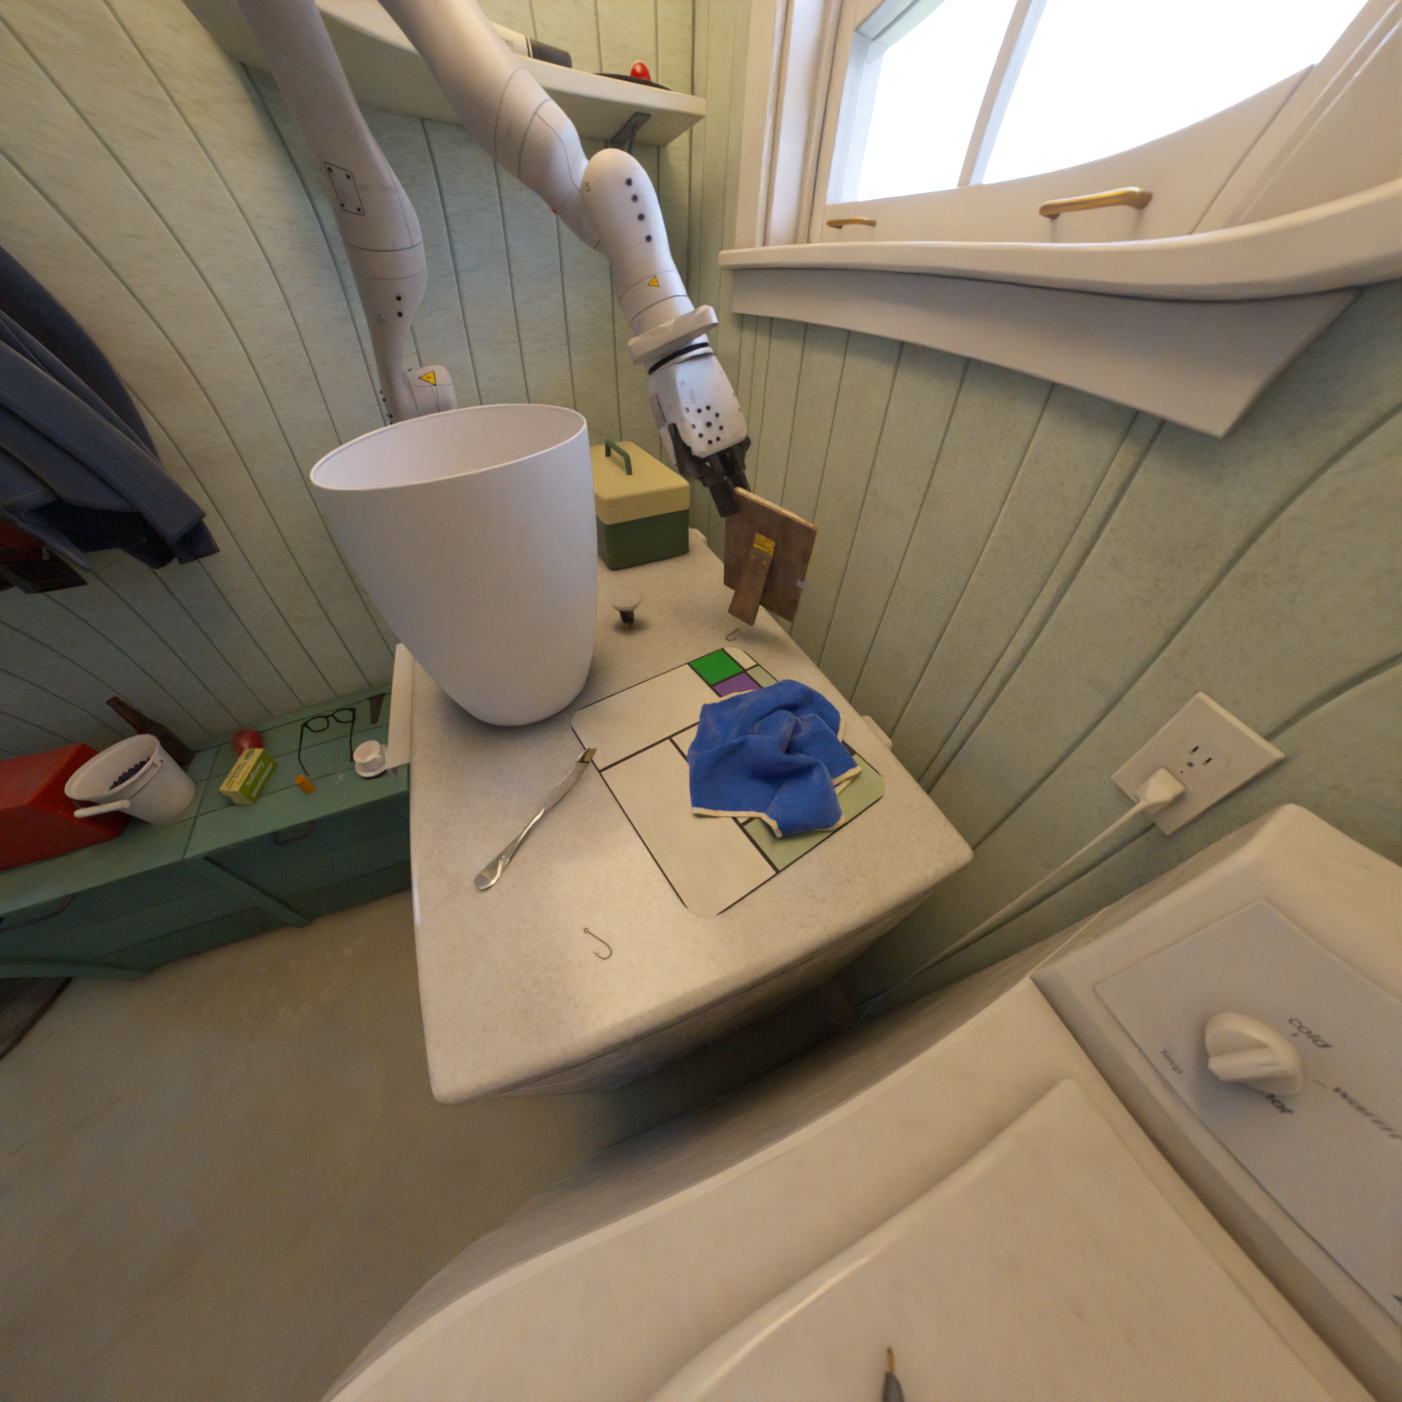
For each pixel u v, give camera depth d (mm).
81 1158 737
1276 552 224
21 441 449
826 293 483
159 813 775
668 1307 188
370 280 418
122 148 442
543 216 622
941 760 574
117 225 464
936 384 417
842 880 418
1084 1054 272
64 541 524
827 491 631
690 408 441
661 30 520
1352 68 179
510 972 351
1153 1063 232
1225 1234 209
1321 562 209
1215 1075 208
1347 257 168
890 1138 246
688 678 601
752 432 760
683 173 645
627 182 329
